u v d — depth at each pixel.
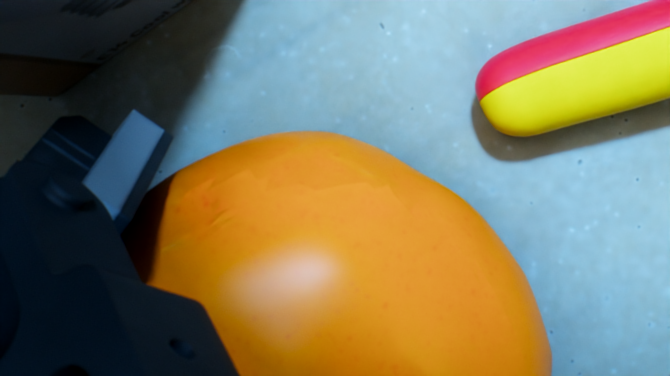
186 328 0.113
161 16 0.205
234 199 0.162
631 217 0.202
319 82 0.207
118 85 0.208
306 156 0.169
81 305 0.110
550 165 0.204
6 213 0.124
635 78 0.189
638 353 0.200
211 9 0.209
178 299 0.117
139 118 0.169
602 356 0.200
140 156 0.158
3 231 0.123
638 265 0.201
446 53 0.206
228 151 0.174
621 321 0.201
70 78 0.203
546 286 0.202
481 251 0.172
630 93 0.190
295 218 0.160
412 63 0.206
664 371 0.200
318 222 0.160
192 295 0.155
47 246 0.120
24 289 0.117
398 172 0.174
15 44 0.173
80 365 0.107
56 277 0.114
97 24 0.188
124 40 0.204
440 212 0.171
